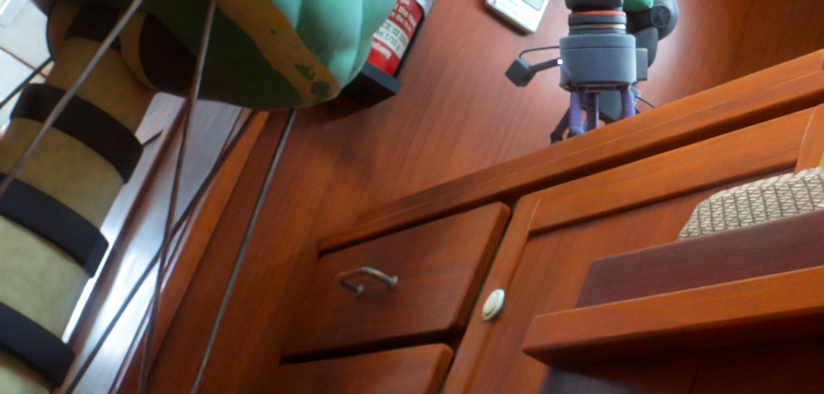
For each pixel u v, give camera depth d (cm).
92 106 126.2
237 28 129.6
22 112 125.2
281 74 135.9
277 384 181.8
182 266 183.0
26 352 117.1
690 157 127.9
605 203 136.0
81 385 202.9
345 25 138.3
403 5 202.2
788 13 256.7
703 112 130.8
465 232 157.9
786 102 120.9
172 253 185.8
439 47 215.4
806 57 122.7
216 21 128.7
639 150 137.2
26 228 120.0
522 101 222.3
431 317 153.4
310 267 197.3
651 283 83.6
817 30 260.0
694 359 76.1
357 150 204.7
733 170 121.1
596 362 83.8
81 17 130.9
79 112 125.4
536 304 137.5
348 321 172.6
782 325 69.0
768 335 70.8
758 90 126.1
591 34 165.1
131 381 176.1
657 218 127.9
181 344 184.2
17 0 480.5
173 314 181.1
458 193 166.8
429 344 155.5
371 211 189.4
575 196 141.8
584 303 88.6
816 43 259.3
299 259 196.5
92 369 201.8
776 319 68.6
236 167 190.0
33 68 546.8
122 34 129.7
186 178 212.7
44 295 120.6
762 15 253.2
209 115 222.6
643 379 78.9
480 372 139.3
